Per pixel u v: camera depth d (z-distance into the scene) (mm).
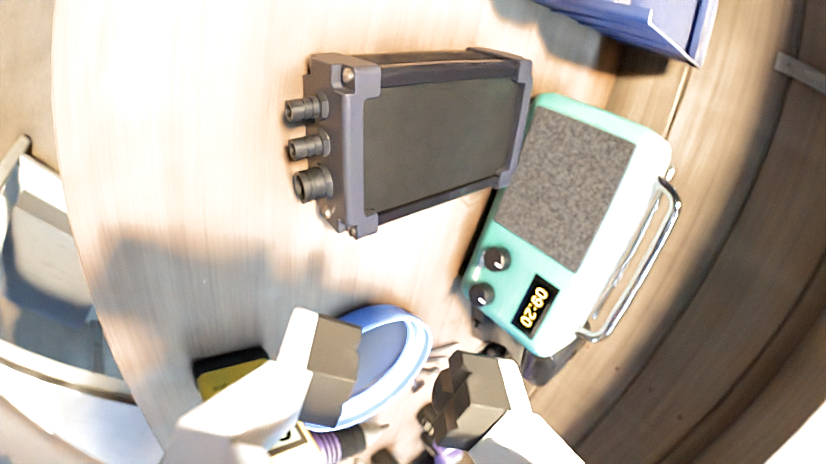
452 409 76
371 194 239
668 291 479
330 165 225
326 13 210
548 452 61
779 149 333
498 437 69
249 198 241
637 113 479
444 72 222
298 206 271
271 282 288
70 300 658
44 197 599
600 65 444
